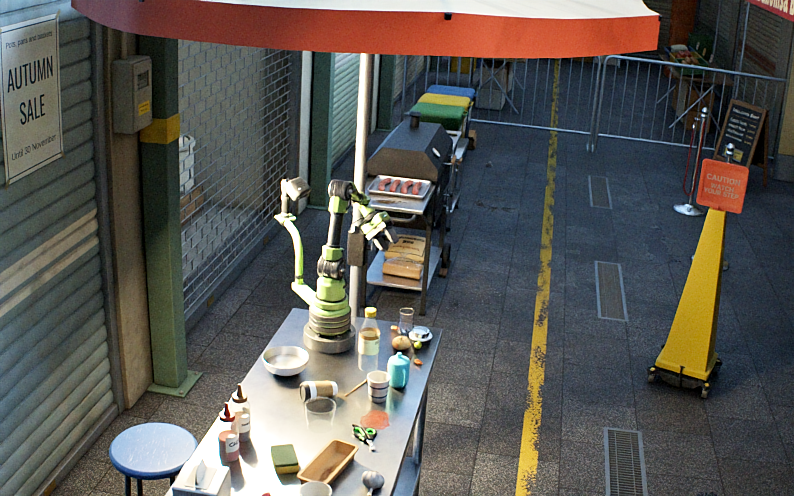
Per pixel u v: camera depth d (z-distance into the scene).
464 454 4.050
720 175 4.372
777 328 5.493
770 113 9.869
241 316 5.246
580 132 9.345
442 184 5.485
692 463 4.034
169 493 2.138
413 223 5.244
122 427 4.046
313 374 2.759
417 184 4.993
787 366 4.997
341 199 2.798
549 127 10.344
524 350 5.058
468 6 2.155
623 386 4.716
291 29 2.155
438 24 2.084
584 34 2.358
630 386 4.718
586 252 6.582
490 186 7.983
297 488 2.206
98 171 3.685
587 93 12.570
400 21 2.098
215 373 4.597
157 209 4.048
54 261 3.434
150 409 4.217
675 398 4.612
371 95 9.319
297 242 3.008
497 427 4.282
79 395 3.761
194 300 5.406
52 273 3.431
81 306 3.730
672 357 4.671
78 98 3.455
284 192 3.106
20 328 3.216
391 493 2.219
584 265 6.335
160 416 4.167
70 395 3.694
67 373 3.634
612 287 5.997
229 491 2.129
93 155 3.662
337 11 2.117
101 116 3.618
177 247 4.196
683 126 11.019
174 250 4.163
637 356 5.053
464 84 12.510
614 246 6.738
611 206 7.666
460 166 7.207
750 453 4.117
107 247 3.837
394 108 10.749
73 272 3.630
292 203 6.858
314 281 5.792
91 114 3.588
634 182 8.427
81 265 3.698
